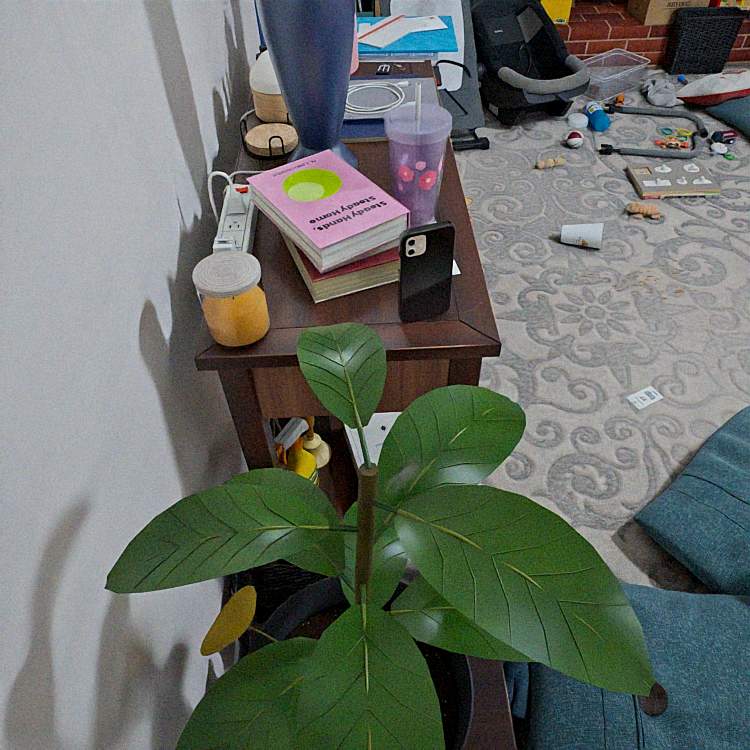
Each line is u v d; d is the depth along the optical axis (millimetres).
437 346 848
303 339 540
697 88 2856
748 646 1166
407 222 912
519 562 434
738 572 1293
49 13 610
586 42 3189
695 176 2484
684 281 2097
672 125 2833
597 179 2538
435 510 465
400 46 1528
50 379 579
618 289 2076
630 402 1750
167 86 978
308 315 895
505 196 2467
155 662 811
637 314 1992
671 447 1644
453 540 446
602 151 2680
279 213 919
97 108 712
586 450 1643
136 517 770
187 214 1056
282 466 1403
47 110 597
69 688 587
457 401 647
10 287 521
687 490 1424
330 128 1061
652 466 1606
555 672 1165
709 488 1407
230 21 1501
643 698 1095
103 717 655
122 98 789
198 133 1153
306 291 931
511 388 1793
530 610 417
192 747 587
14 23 546
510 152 2699
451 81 2699
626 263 2168
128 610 733
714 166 2587
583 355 1875
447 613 610
